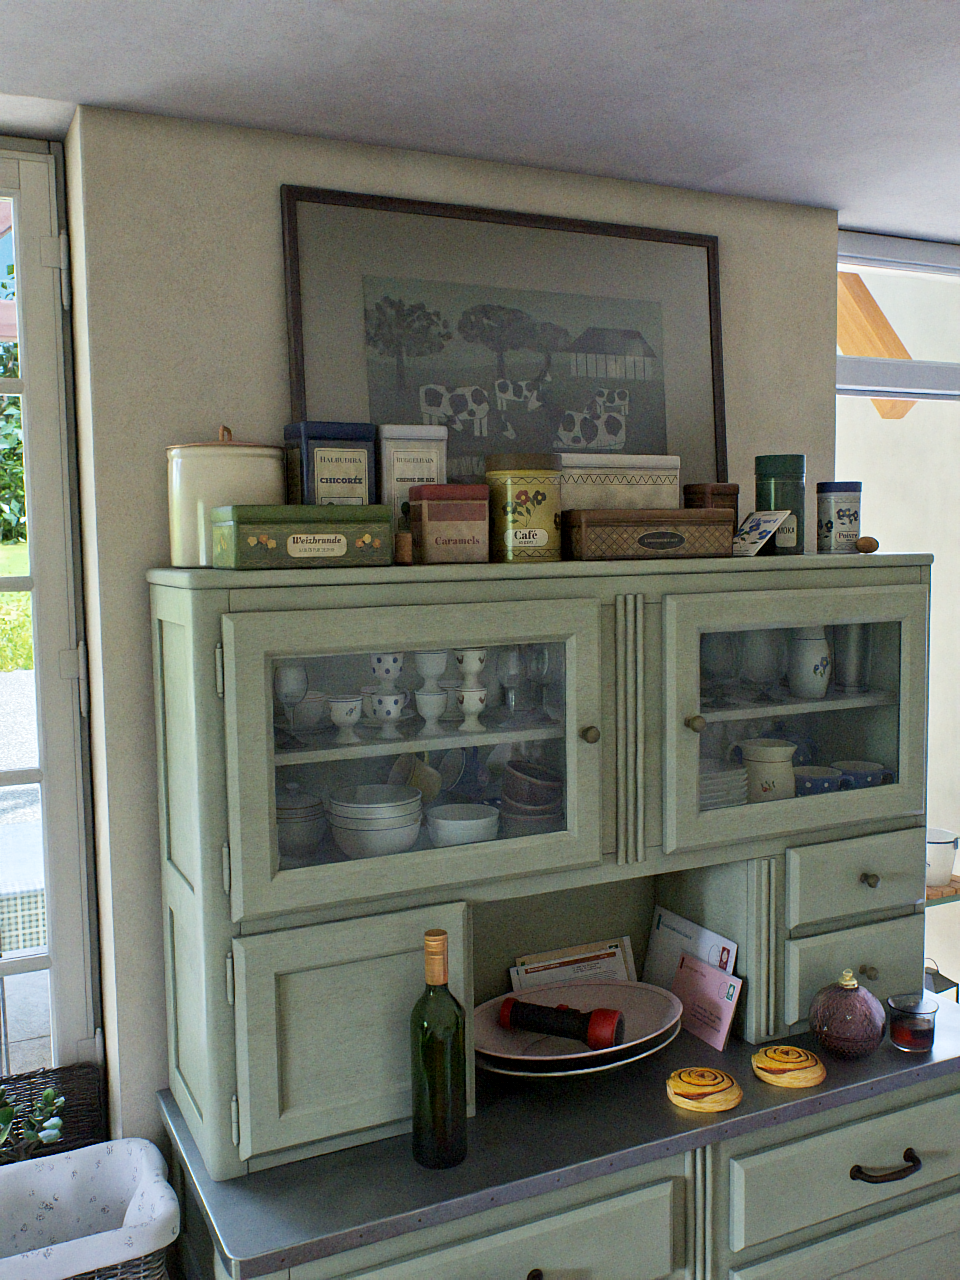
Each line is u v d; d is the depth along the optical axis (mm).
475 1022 1831
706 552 1791
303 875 1511
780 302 2186
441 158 1872
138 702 1725
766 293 2171
